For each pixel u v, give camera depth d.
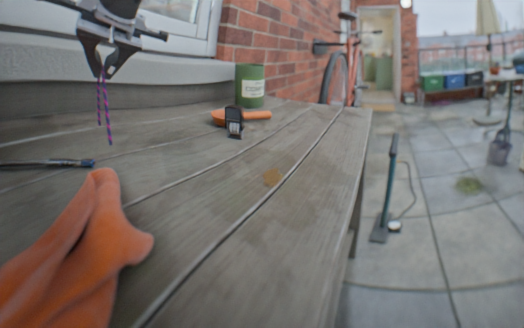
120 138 0.091
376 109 2.837
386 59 4.643
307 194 0.147
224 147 0.219
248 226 0.072
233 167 0.171
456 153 1.138
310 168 0.212
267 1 0.863
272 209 0.108
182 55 0.471
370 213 0.600
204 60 0.484
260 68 0.513
